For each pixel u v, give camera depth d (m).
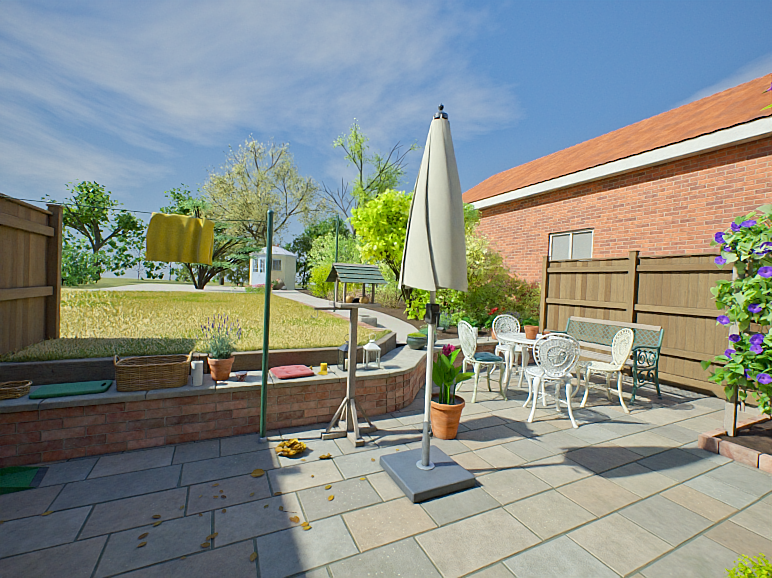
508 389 4.201
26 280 2.989
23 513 1.738
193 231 2.365
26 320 3.006
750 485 2.274
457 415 2.743
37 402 2.169
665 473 2.382
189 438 2.551
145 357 2.699
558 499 2.037
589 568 1.539
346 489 2.049
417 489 1.974
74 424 2.260
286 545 1.600
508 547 1.644
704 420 3.427
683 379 4.539
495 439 2.805
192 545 1.577
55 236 3.365
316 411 2.963
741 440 2.816
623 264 5.285
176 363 2.543
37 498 1.856
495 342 5.332
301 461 2.343
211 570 1.448
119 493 1.926
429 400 2.214
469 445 2.681
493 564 1.544
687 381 4.500
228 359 2.764
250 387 2.700
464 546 1.639
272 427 2.807
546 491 2.119
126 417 2.380
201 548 1.562
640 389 4.437
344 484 2.099
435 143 2.120
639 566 1.562
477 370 3.707
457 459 2.457
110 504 1.832
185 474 2.135
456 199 2.101
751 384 2.718
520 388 4.263
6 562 1.446
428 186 2.093
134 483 2.023
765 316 2.590
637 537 1.747
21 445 2.152
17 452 2.149
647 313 4.966
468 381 4.481
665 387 4.582
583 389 4.332
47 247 3.337
